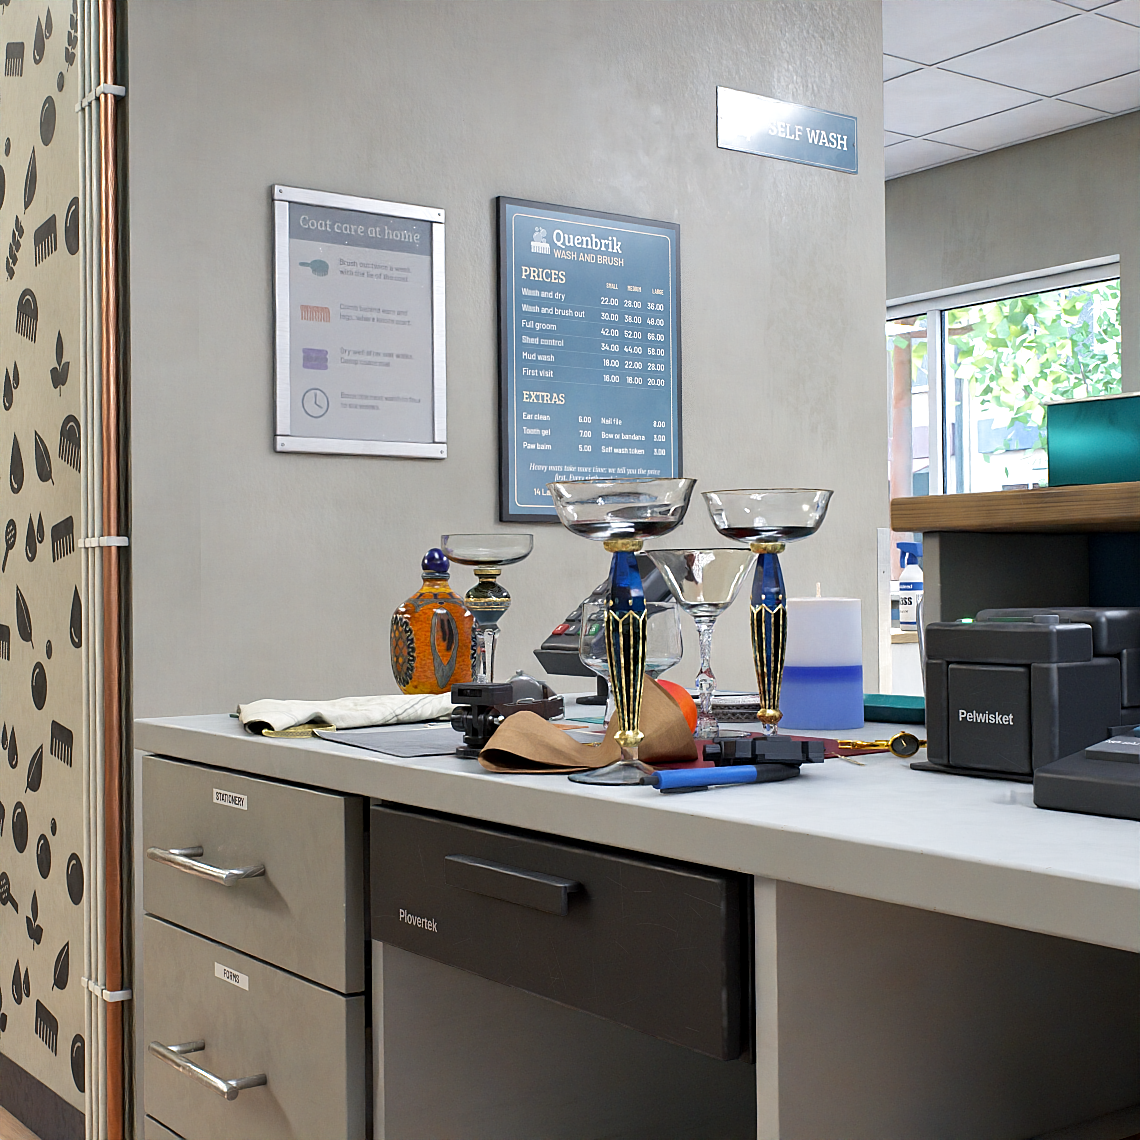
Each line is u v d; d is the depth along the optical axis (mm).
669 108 3388
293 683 2864
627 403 3292
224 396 2796
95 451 2731
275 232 2844
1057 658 1002
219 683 2782
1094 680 1023
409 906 1184
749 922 915
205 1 2787
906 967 953
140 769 2698
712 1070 1441
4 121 3253
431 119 3048
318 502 2898
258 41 2844
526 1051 1325
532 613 3165
